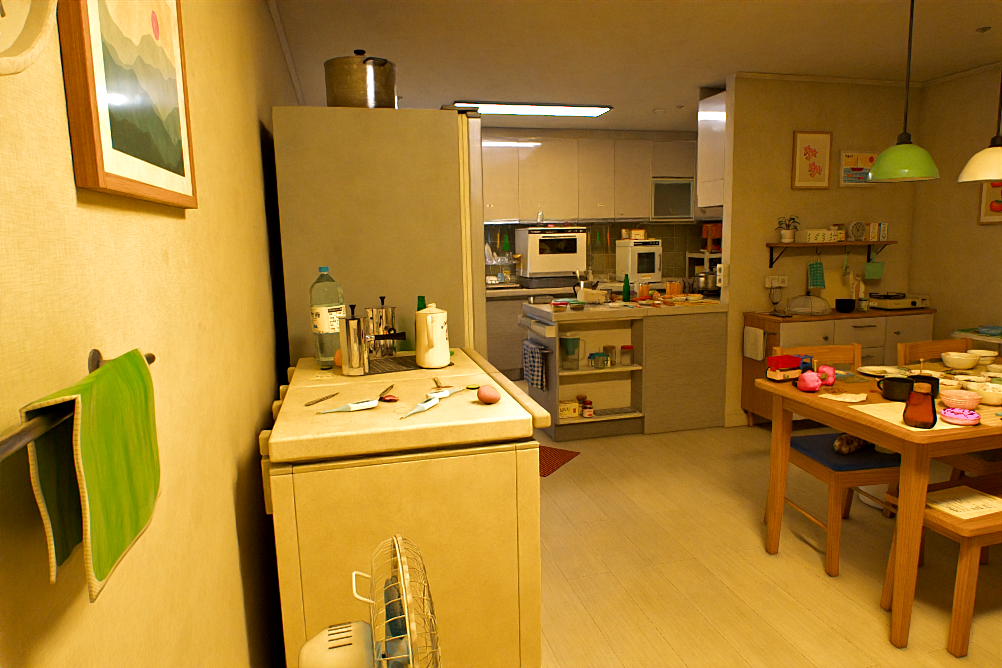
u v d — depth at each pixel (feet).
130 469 1.794
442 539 4.520
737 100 13.259
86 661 1.872
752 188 13.644
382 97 7.354
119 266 2.370
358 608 4.439
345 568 4.373
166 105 2.919
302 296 7.052
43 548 1.665
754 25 10.154
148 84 2.651
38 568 1.631
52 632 1.680
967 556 6.323
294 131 6.785
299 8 8.983
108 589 2.074
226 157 4.781
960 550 6.397
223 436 4.071
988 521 6.305
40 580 1.637
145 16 2.654
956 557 8.389
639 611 7.393
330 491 4.270
